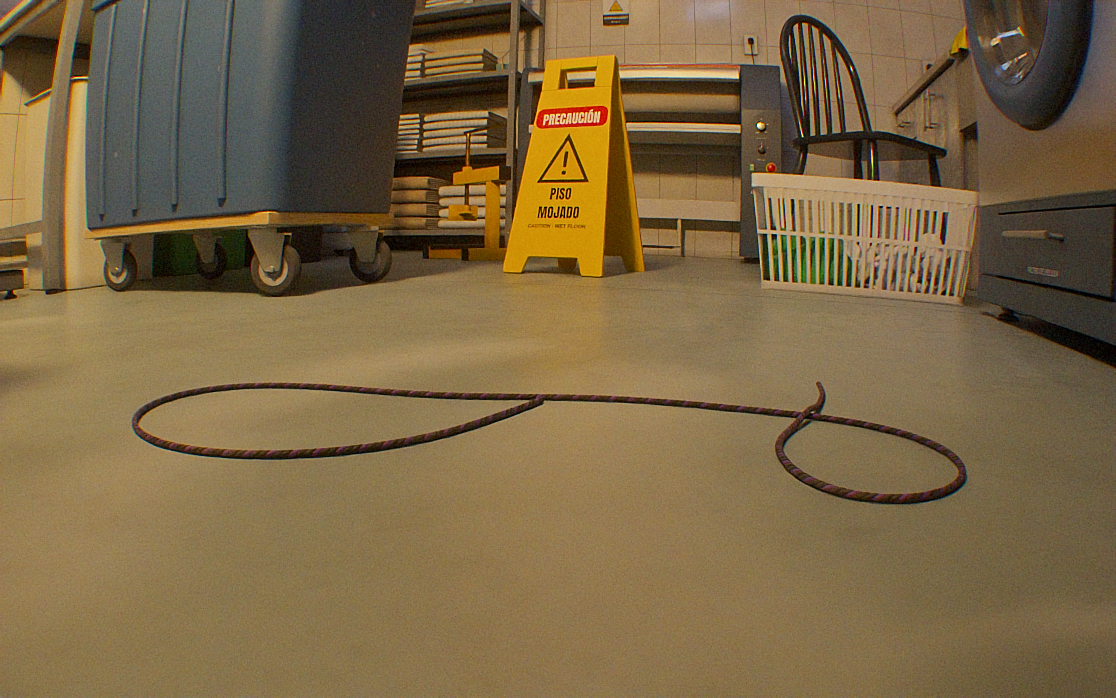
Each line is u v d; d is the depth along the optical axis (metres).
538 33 3.538
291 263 1.077
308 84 1.032
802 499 0.268
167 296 1.120
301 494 0.263
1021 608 0.158
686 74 2.803
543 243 1.699
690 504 0.268
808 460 0.318
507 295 1.137
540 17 3.434
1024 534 0.209
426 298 1.071
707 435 0.364
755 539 0.232
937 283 1.370
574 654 0.164
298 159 1.051
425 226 3.511
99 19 1.072
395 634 0.169
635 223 1.878
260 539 0.218
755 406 0.426
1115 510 0.212
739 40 3.211
